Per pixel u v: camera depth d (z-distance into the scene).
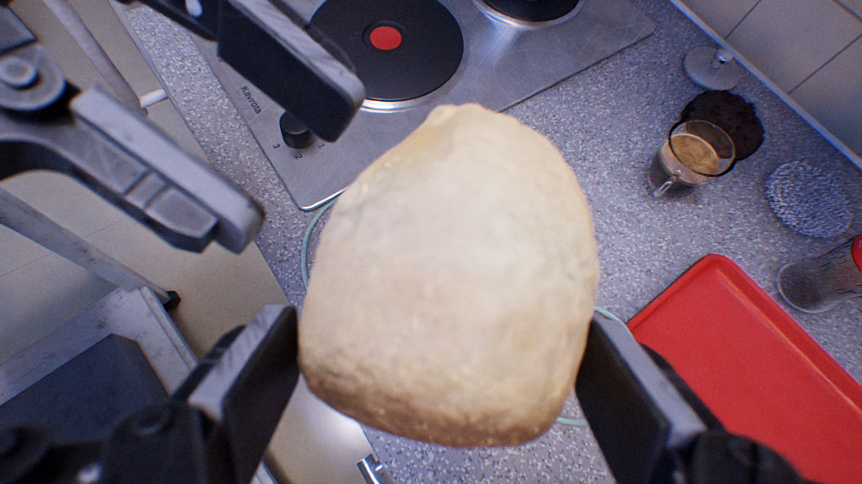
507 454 0.352
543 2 0.535
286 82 0.108
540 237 0.082
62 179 1.400
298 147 0.436
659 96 0.509
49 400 0.870
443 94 0.477
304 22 0.107
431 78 0.477
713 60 0.526
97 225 1.350
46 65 0.076
